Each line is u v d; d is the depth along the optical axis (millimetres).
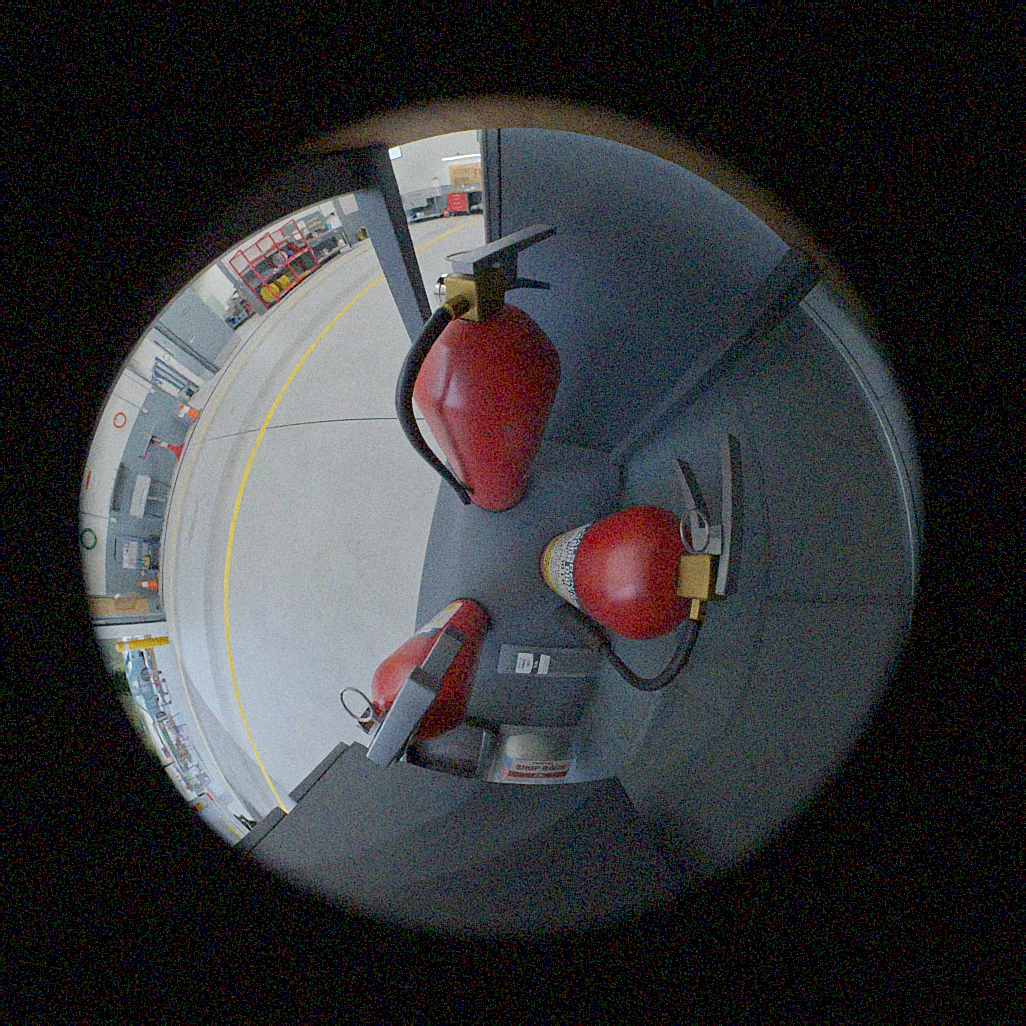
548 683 496
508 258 92
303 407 930
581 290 225
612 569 191
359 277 1410
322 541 773
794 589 103
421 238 1785
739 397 196
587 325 293
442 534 576
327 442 867
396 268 143
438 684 99
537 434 248
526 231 85
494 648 519
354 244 2566
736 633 176
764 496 168
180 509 842
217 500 833
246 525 790
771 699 76
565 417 605
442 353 141
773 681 86
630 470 617
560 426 657
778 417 129
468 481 367
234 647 628
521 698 488
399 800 123
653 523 187
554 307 271
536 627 529
